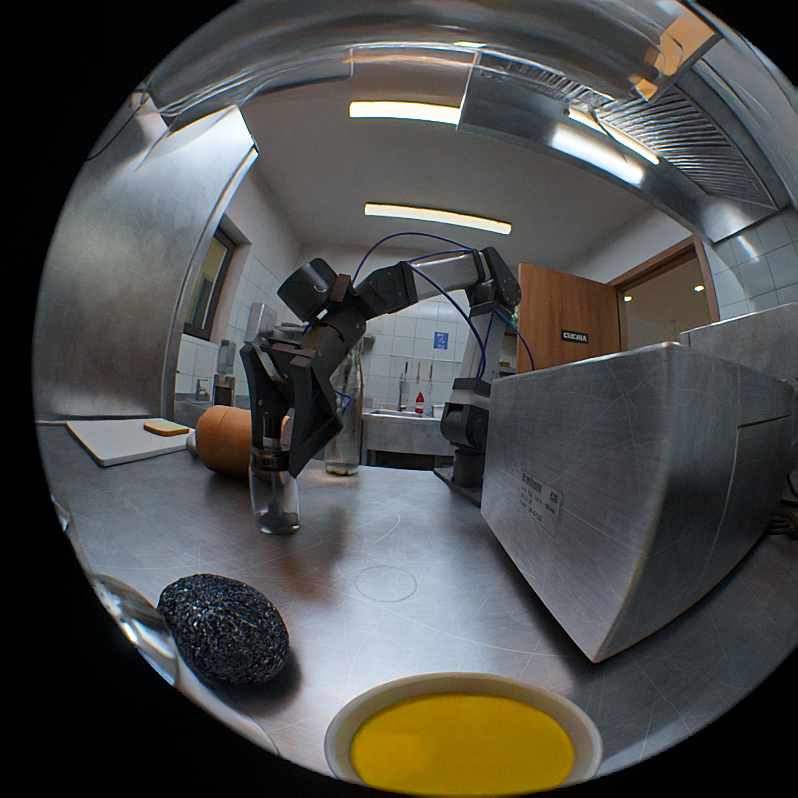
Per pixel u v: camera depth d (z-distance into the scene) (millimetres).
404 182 1617
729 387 96
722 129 319
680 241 1214
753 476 103
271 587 112
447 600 150
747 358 474
